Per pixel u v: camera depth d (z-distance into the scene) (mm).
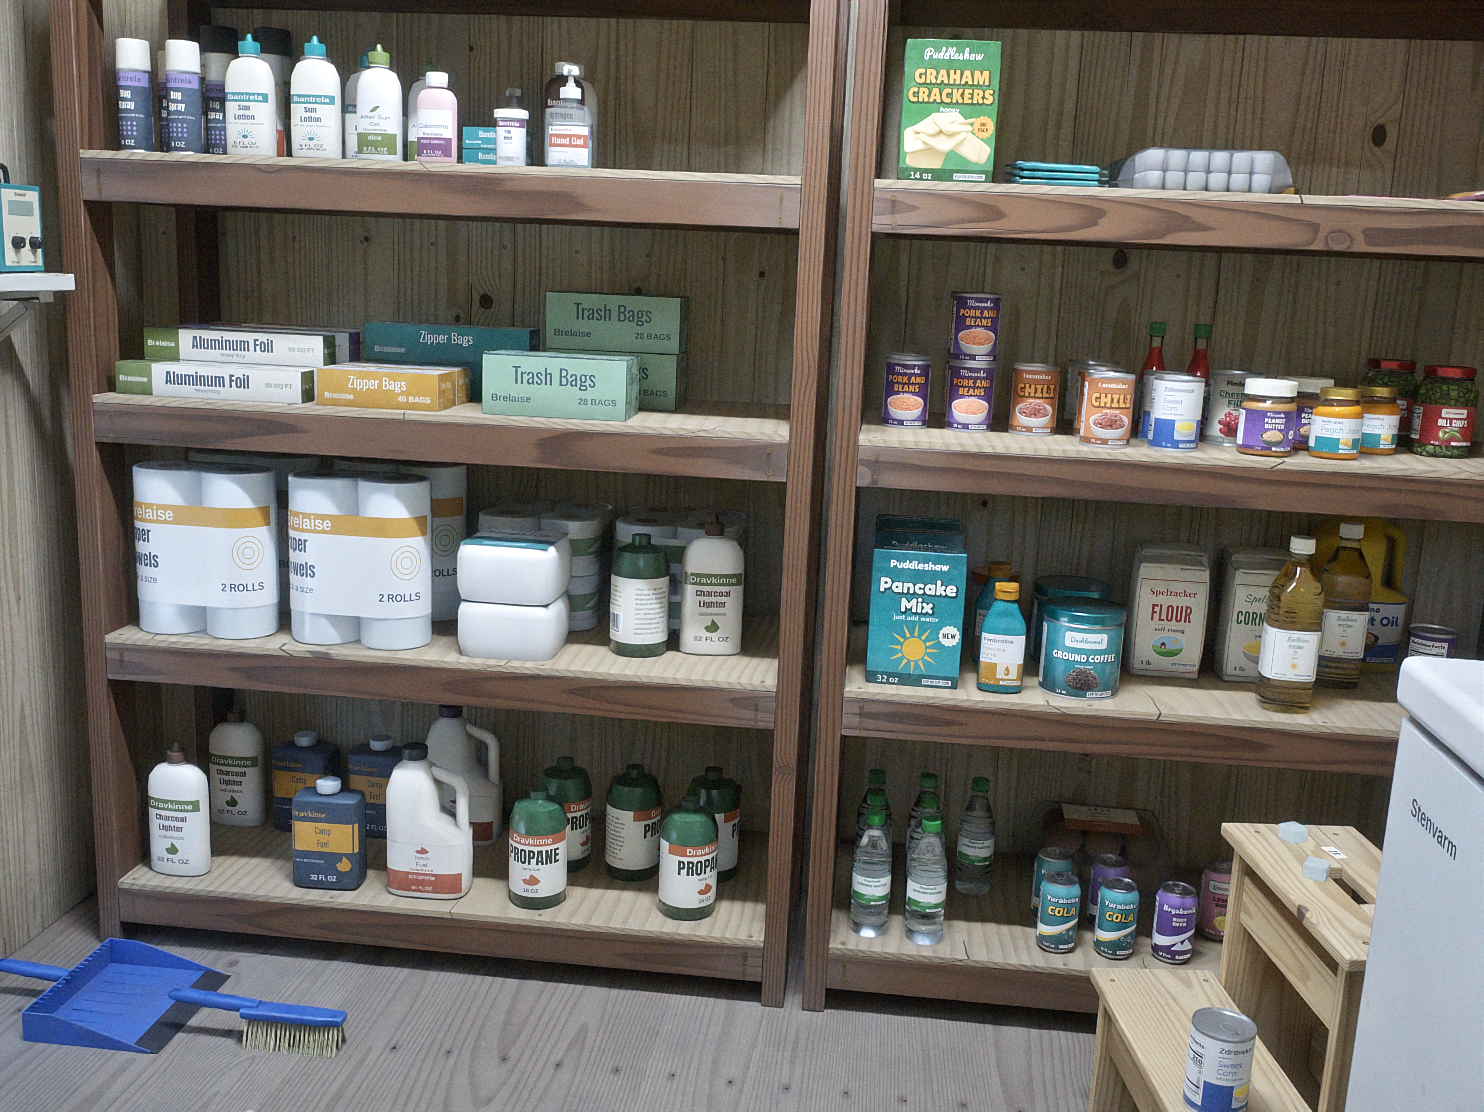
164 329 2350
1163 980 2016
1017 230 2047
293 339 2326
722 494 2637
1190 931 2281
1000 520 2589
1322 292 2448
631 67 2500
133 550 2709
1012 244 2489
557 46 2507
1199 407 2117
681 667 2297
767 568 2656
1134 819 2573
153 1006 2254
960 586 2203
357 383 2229
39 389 2377
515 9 2480
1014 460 2114
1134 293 2483
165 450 2741
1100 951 2307
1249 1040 1665
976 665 2383
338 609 2312
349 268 2629
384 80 2144
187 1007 2256
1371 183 2404
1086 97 2426
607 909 2402
